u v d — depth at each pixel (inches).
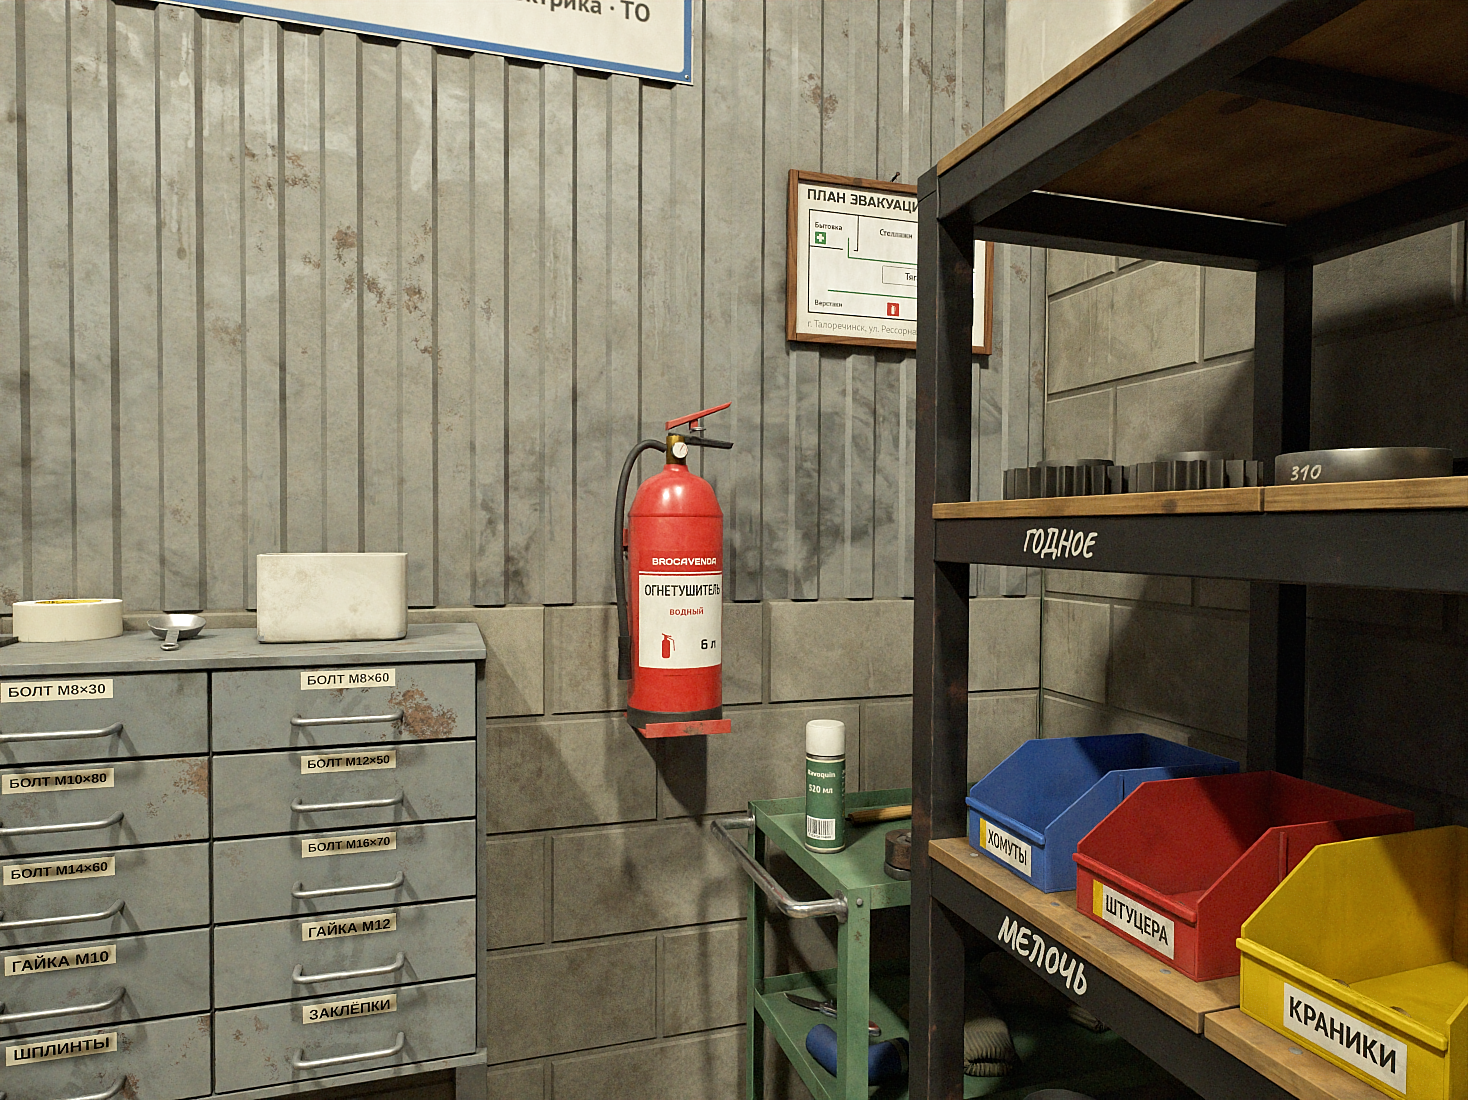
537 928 62.95
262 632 48.64
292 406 57.78
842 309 68.20
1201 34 27.79
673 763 65.52
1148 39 29.87
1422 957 30.35
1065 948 33.95
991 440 72.99
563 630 62.96
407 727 46.51
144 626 55.40
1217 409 57.64
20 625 49.14
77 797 42.26
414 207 59.35
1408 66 32.17
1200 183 43.01
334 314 58.09
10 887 41.56
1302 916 28.48
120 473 55.05
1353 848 29.15
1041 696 74.63
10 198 52.80
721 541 60.39
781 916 68.49
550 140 61.82
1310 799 36.04
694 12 64.57
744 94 65.82
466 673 47.31
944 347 42.84
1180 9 28.59
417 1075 60.80
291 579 48.86
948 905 41.78
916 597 44.53
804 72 67.15
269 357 57.03
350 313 58.36
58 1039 42.27
